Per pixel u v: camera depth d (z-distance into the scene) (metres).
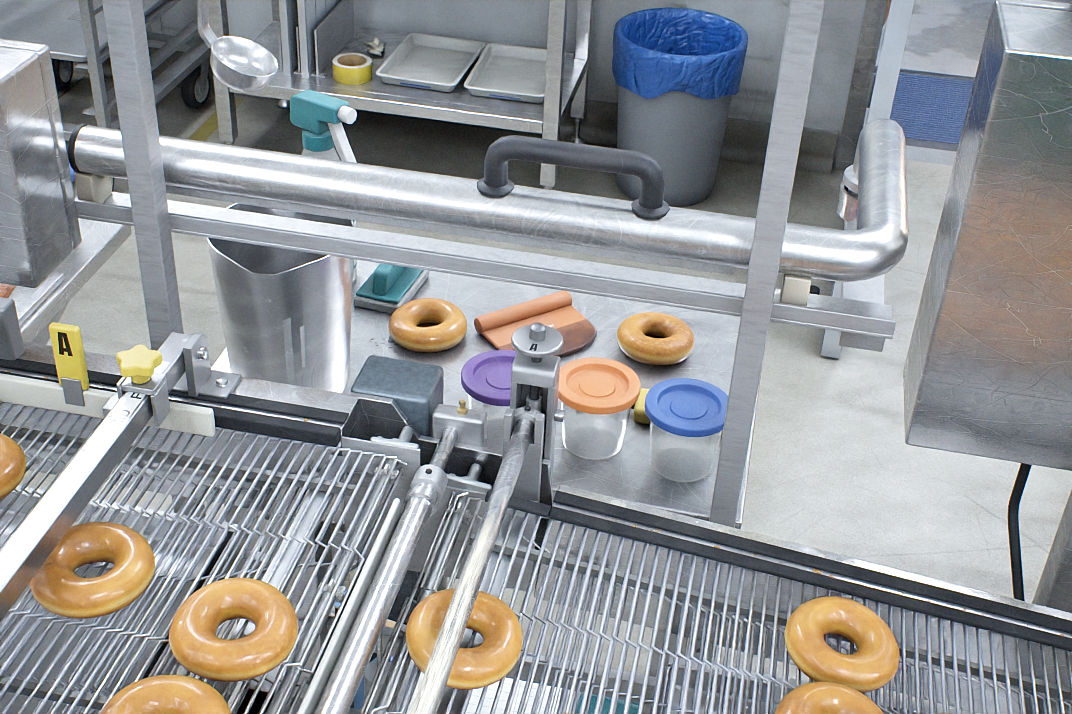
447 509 1.178
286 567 1.081
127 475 1.145
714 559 1.161
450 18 3.945
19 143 1.177
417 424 1.236
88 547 1.040
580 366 1.416
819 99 3.855
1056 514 2.739
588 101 3.997
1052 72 1.031
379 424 1.236
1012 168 1.079
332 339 1.424
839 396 3.036
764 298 1.169
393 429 1.236
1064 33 1.059
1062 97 1.040
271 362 1.403
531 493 1.207
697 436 1.340
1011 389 1.189
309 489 1.232
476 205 1.217
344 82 3.628
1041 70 1.032
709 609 1.205
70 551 1.033
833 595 1.175
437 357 1.552
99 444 1.074
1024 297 1.138
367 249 1.254
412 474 1.194
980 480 2.816
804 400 3.017
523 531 1.164
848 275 1.181
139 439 1.183
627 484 1.384
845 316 1.191
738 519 1.348
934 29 4.909
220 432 1.196
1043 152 1.067
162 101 4.120
